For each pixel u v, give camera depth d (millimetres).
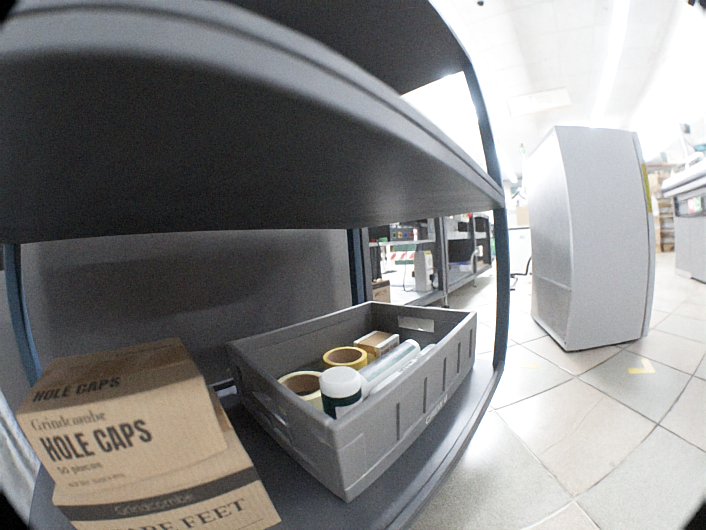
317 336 511
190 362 170
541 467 259
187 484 100
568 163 599
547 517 150
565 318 712
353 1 255
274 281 627
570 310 632
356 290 710
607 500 107
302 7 258
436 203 348
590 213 582
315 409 195
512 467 290
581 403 378
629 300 518
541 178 824
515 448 336
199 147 101
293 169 161
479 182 259
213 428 146
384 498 179
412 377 254
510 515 187
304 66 77
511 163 7210
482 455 348
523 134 4860
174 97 58
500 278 430
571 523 112
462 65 417
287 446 244
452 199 318
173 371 148
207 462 130
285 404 222
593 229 581
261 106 80
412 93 3620
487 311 1335
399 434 240
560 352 662
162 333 404
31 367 118
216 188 175
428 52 388
